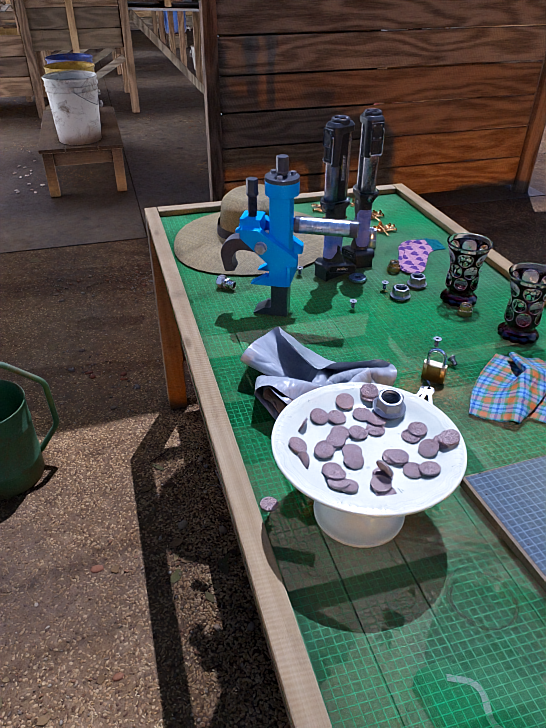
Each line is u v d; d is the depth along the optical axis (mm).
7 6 6933
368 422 792
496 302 1297
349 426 785
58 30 5083
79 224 3383
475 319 1240
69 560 1560
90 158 3688
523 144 3671
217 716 1247
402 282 1374
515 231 3318
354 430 770
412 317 1248
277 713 1252
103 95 6168
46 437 1805
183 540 1612
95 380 2195
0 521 1664
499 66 3340
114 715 1248
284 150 3281
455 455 723
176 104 5836
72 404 2082
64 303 2659
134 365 2273
